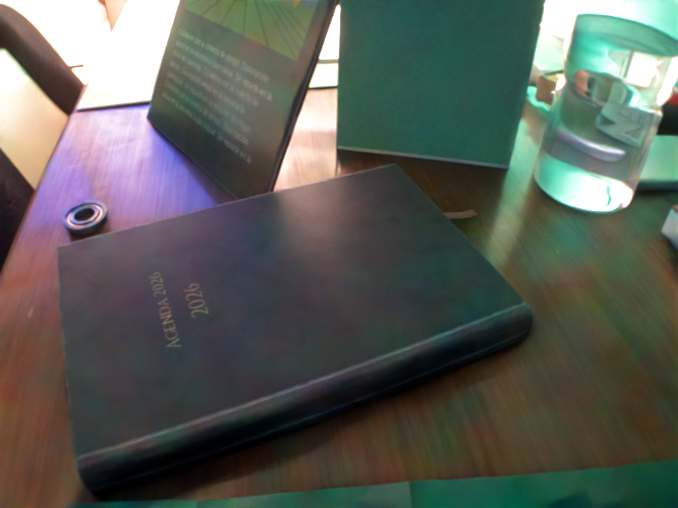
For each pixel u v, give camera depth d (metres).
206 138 0.426
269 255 0.316
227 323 0.276
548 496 0.182
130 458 0.218
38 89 0.706
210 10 0.417
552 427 0.261
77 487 0.231
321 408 0.250
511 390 0.279
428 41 0.388
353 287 0.298
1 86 0.622
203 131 0.429
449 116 0.425
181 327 0.273
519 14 0.361
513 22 0.366
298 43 0.346
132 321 0.275
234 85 0.397
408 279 0.303
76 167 0.438
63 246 0.319
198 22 0.430
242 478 0.240
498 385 0.282
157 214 0.390
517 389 0.280
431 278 0.304
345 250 0.321
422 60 0.398
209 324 0.275
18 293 0.325
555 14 0.822
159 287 0.294
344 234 0.332
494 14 0.365
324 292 0.294
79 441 0.220
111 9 1.728
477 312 0.285
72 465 0.239
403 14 0.377
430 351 0.265
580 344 0.303
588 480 0.187
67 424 0.256
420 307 0.287
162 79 0.475
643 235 0.383
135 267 0.306
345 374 0.254
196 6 0.432
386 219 0.344
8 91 0.634
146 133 0.482
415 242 0.328
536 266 0.354
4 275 0.337
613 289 0.338
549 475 0.189
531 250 0.367
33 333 0.300
